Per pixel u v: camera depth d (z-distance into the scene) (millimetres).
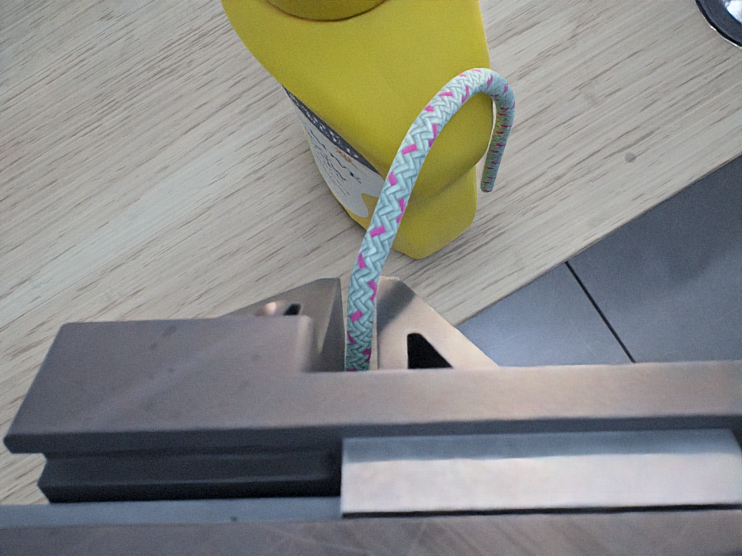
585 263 1021
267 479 69
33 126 311
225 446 65
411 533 53
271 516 64
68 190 304
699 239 1007
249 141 298
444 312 277
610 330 1003
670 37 283
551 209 278
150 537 54
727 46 279
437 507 58
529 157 282
